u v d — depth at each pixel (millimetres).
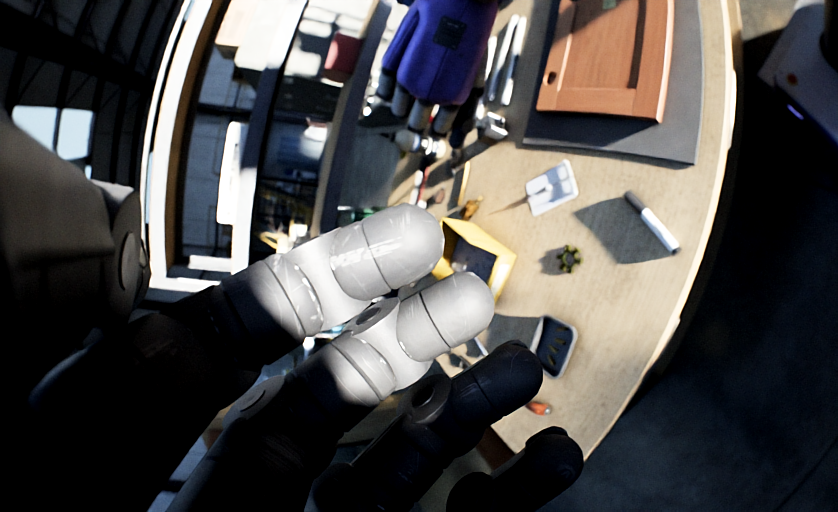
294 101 3091
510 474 71
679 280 343
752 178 685
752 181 686
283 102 3264
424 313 93
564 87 530
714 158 297
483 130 703
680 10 294
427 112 411
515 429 573
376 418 1415
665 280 363
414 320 93
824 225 401
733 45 551
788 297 529
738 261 738
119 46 2436
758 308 638
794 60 313
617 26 406
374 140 4705
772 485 314
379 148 4405
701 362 809
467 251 756
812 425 279
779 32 409
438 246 85
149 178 6340
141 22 3035
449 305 93
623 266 430
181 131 759
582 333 482
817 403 296
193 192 9575
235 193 834
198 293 55
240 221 821
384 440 81
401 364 93
